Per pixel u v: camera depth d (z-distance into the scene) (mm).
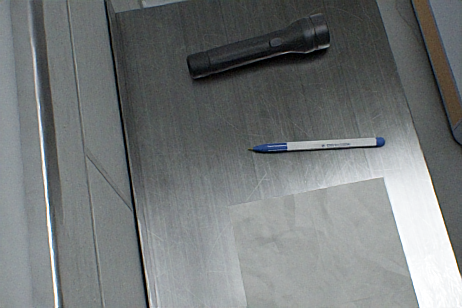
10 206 219
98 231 426
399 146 661
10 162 228
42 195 237
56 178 250
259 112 677
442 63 1676
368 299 609
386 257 622
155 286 617
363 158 657
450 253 623
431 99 1738
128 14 720
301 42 670
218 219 638
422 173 651
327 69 692
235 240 630
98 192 452
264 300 610
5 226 210
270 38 672
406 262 620
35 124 247
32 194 238
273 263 622
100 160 484
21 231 226
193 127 672
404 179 649
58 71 396
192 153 662
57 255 232
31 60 257
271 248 627
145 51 704
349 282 614
